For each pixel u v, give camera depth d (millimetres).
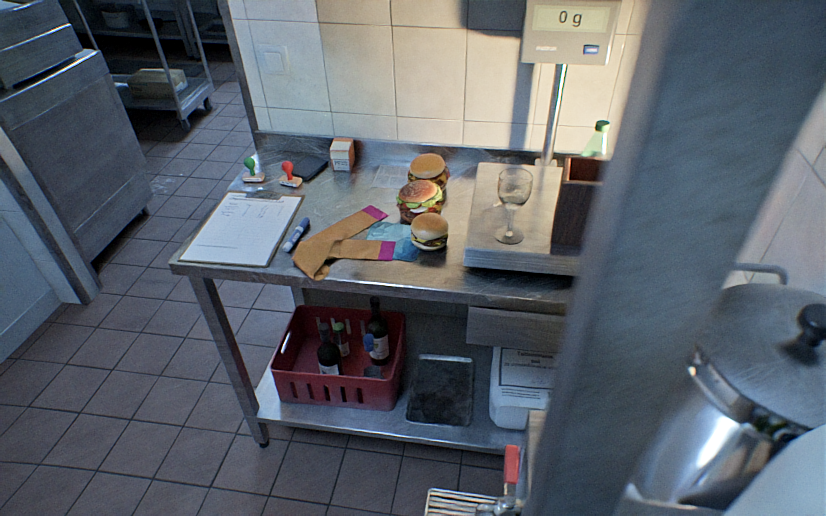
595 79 1459
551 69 1460
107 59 4794
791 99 101
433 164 1496
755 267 599
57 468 1883
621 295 138
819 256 833
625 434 177
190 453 1914
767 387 439
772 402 432
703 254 126
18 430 2001
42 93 2249
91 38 3817
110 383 2148
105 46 5039
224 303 2479
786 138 106
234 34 1536
